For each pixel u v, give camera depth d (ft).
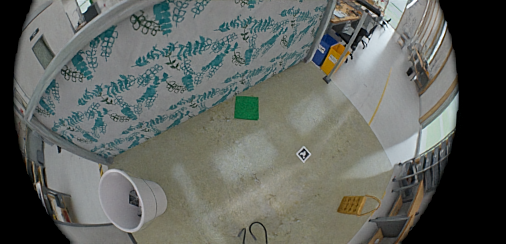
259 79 2.873
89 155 1.361
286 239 1.264
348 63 7.623
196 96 2.163
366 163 1.817
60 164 2.865
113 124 1.487
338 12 7.083
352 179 1.704
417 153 2.792
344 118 2.460
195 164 2.071
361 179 1.650
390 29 17.104
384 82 6.770
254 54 2.162
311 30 2.514
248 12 1.482
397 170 3.105
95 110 1.142
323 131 2.339
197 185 1.872
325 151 2.114
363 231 1.874
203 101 2.371
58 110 0.666
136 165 1.956
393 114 5.197
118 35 0.863
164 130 2.354
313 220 1.407
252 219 1.550
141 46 1.094
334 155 2.047
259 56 2.273
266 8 1.555
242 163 2.093
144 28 0.988
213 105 2.652
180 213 1.563
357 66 7.521
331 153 2.078
